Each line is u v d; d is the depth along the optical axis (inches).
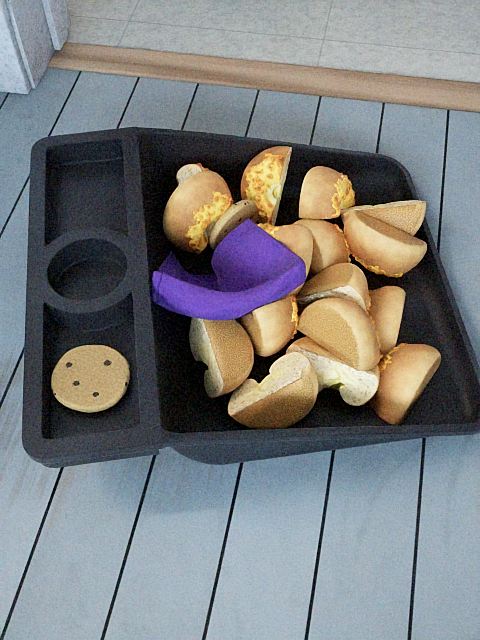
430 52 45.87
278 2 49.16
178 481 30.97
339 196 36.02
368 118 42.76
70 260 32.96
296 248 32.92
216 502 30.43
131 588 28.63
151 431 27.21
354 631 27.55
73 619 28.07
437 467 30.99
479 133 41.83
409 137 41.81
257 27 47.74
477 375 32.07
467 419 31.91
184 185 34.89
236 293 31.11
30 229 32.76
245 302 30.87
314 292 33.33
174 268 35.38
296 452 30.42
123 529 29.92
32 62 44.14
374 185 39.64
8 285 36.87
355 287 31.77
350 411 32.39
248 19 48.24
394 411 31.43
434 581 28.45
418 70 44.96
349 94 43.65
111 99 44.31
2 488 31.02
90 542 29.67
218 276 35.27
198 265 37.06
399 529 29.60
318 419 32.22
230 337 32.33
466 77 44.49
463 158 40.79
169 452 31.70
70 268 33.02
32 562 29.29
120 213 34.73
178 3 49.42
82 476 31.22
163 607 28.21
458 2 48.60
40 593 28.63
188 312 31.34
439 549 29.12
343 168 39.21
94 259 33.26
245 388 31.87
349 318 30.66
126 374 29.37
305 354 31.70
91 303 30.46
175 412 30.98
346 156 38.68
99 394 28.80
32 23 43.45
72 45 46.95
